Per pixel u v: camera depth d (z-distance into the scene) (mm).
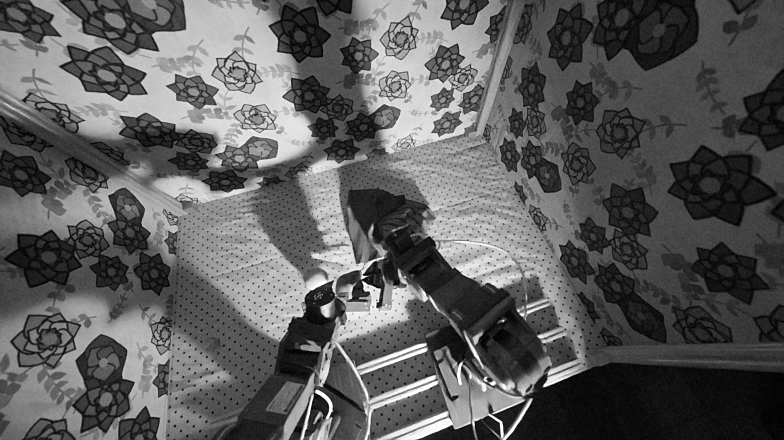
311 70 646
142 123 629
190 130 680
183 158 742
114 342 586
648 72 433
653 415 1251
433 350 682
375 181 941
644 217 508
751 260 377
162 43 514
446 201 901
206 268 813
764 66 316
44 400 453
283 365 466
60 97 537
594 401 1278
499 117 883
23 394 431
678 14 377
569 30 547
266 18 531
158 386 654
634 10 427
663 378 1315
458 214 879
